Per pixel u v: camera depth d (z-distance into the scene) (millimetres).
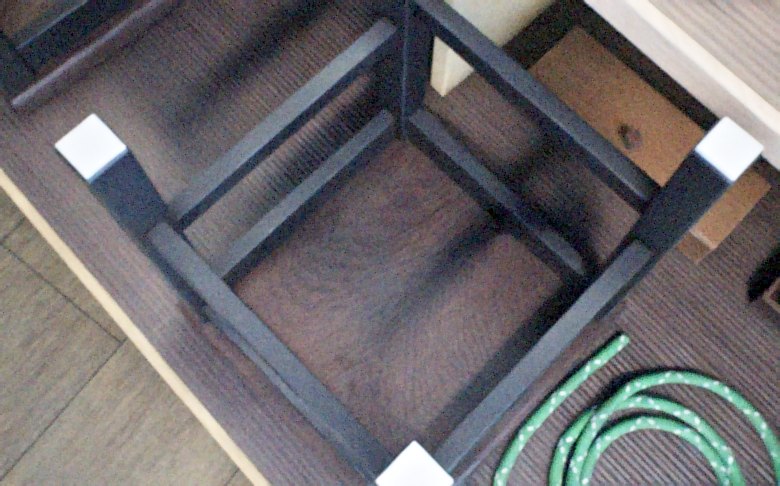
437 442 842
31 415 1586
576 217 956
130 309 914
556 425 883
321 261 899
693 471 871
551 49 944
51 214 947
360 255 902
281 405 851
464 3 845
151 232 636
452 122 991
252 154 701
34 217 946
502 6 926
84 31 970
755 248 948
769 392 897
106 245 937
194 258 630
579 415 887
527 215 866
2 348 1624
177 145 976
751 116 558
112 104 991
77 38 971
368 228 912
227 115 989
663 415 888
